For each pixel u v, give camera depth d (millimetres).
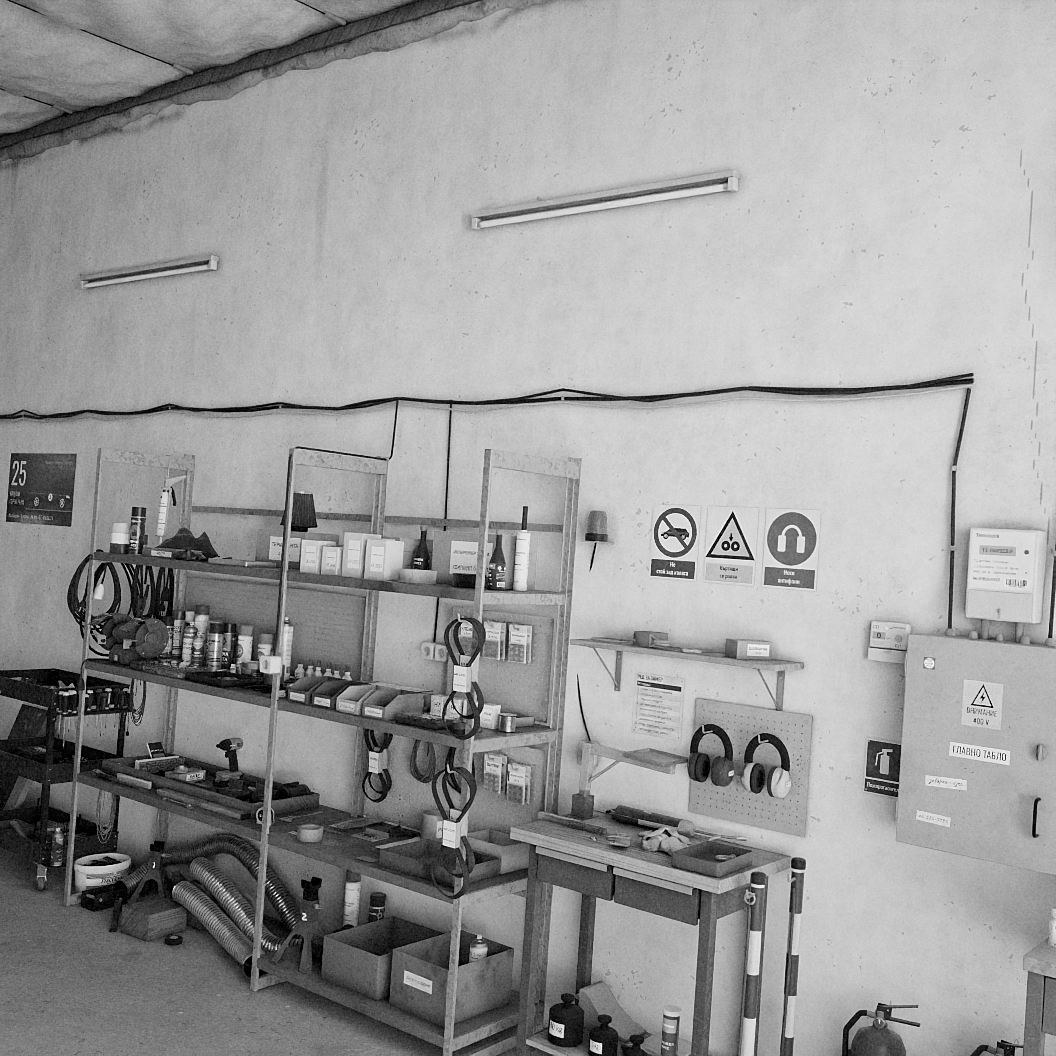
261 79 5970
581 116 4696
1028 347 3581
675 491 4325
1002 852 3365
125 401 6570
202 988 4702
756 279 4169
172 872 5583
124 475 6535
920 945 3679
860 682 3848
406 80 5327
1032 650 3346
